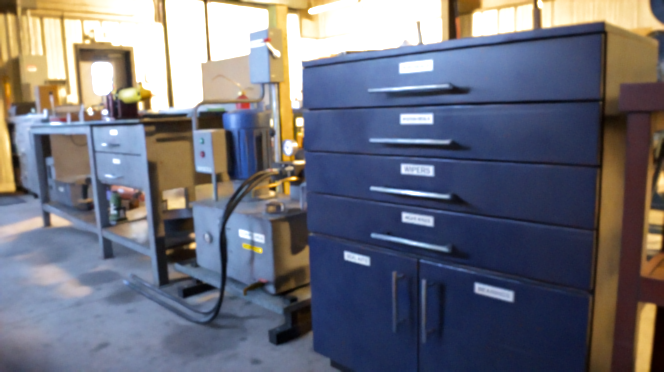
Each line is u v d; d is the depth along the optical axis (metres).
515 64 1.021
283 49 2.577
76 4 7.541
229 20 9.550
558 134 0.979
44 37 7.299
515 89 1.029
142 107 8.525
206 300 2.324
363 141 1.354
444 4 8.521
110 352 1.823
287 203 2.175
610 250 1.035
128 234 2.832
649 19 6.635
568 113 0.959
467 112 1.117
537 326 1.065
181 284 2.555
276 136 2.612
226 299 2.329
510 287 1.100
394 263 1.335
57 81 7.492
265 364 1.710
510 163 1.061
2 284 2.620
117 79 8.344
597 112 0.920
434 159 1.199
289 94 2.633
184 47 8.919
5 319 2.145
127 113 2.661
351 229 1.434
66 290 2.507
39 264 2.979
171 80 8.765
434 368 1.285
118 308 2.252
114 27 8.030
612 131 0.972
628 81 1.030
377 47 10.137
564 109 0.963
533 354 1.080
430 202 1.224
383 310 1.387
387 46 9.979
